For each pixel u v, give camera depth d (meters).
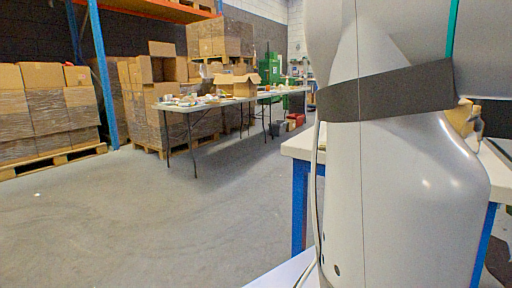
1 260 1.518
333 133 0.180
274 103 9.102
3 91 2.654
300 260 0.457
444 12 0.116
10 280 1.365
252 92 3.289
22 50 3.536
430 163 0.140
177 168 2.953
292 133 4.523
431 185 0.138
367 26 0.143
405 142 0.145
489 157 0.526
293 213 0.714
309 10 0.170
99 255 1.540
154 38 5.299
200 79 3.695
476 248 0.155
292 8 10.361
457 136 0.161
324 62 0.181
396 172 0.144
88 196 2.310
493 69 0.117
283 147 0.660
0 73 2.629
